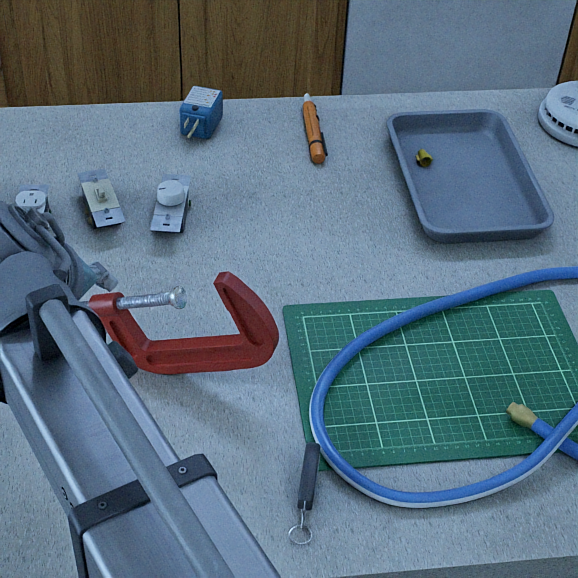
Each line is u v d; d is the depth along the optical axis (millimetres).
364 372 1033
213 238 1183
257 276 1138
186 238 1181
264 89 2703
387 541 892
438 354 1056
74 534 527
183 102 1313
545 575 906
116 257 1152
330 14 2578
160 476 498
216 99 1321
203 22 2551
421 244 1188
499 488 923
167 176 1224
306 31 2610
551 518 916
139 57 2595
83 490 546
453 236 1175
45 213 728
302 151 1316
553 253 1185
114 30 2536
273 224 1205
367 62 2705
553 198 1262
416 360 1048
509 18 2668
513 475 926
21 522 893
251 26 2575
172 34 2562
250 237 1186
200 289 1119
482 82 2792
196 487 540
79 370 551
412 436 975
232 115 1370
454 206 1236
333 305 1104
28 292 647
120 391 598
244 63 2643
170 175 1226
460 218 1220
